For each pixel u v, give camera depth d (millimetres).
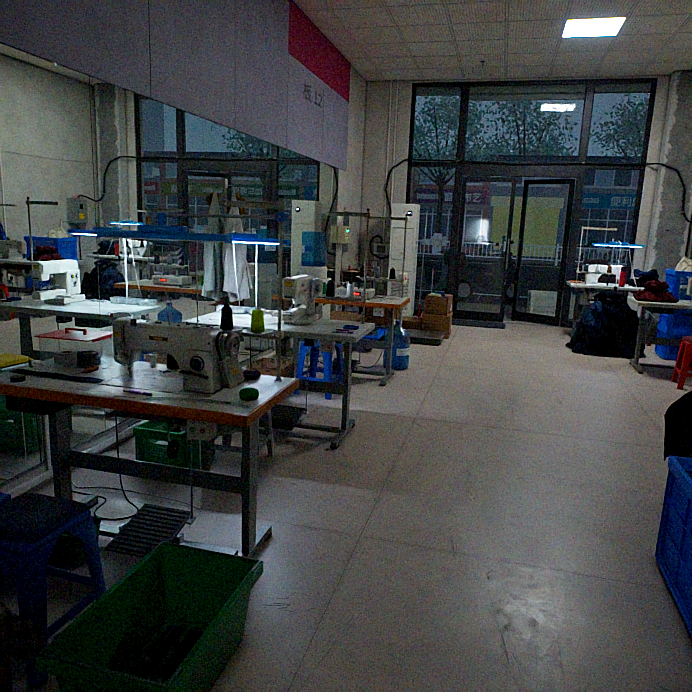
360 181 9211
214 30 4404
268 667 1906
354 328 3784
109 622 1801
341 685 1844
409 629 2113
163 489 3117
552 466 3632
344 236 8172
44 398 2254
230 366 2342
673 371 5875
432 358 6474
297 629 2089
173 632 2030
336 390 4037
